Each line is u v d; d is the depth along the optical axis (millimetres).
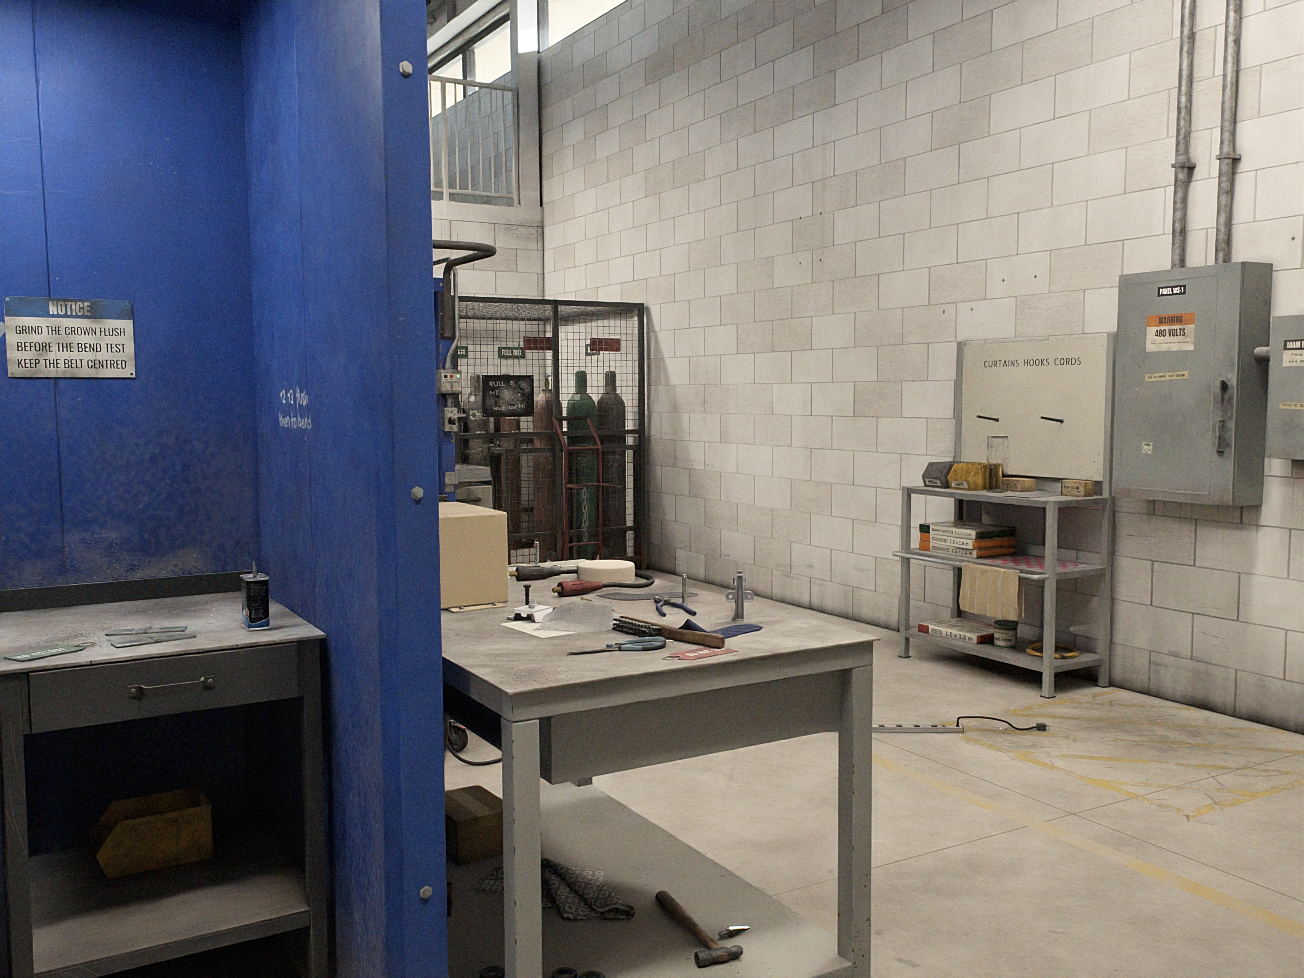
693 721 2160
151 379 2790
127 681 2197
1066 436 5496
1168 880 3271
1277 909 3093
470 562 2648
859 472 6855
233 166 2850
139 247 2757
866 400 6770
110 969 2234
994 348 5852
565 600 2745
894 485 6599
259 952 2880
